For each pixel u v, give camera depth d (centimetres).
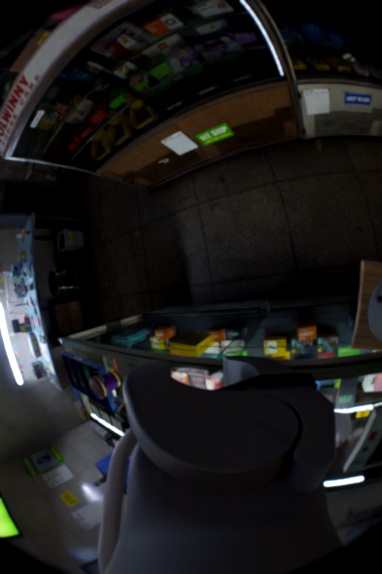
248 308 93.6
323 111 45.9
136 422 5.0
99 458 173.3
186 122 73.2
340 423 19.6
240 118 69.5
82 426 242.9
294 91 40.2
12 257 197.3
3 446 119.8
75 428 234.9
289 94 43.8
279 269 110.6
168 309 137.4
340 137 64.7
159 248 159.8
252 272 120.8
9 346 182.3
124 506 98.3
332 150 72.3
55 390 227.3
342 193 77.6
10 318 188.1
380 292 16.9
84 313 247.2
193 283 146.5
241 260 123.8
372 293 18.5
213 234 132.0
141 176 127.7
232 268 128.1
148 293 173.3
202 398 6.4
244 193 114.6
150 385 7.8
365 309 19.5
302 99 43.0
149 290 172.1
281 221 104.9
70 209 244.6
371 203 66.4
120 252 187.7
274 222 107.5
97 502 97.4
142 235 168.5
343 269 86.7
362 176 65.1
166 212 151.1
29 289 177.2
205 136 86.7
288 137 81.0
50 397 217.0
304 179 90.2
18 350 192.9
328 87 27.0
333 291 85.2
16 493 60.9
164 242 156.2
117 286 196.8
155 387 7.5
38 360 198.2
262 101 53.7
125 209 177.1
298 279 104.5
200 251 139.6
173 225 149.2
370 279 18.6
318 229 92.3
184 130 80.0
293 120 60.5
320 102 40.0
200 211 134.7
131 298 186.9
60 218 188.4
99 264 211.1
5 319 183.4
